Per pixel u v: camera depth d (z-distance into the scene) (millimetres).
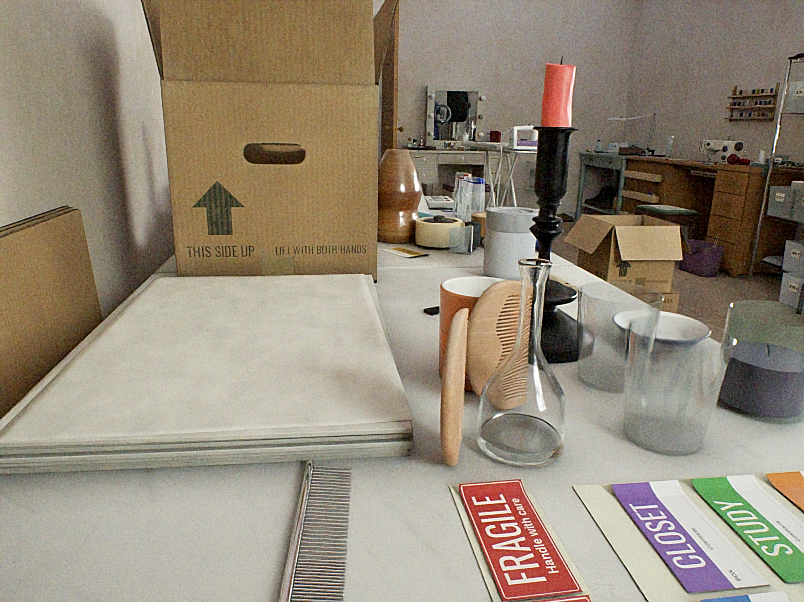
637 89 6000
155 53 771
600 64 6060
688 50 5153
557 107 588
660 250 2370
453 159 5650
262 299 724
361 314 674
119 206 1098
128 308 676
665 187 4792
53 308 720
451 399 378
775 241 4016
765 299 3534
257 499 383
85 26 940
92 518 359
